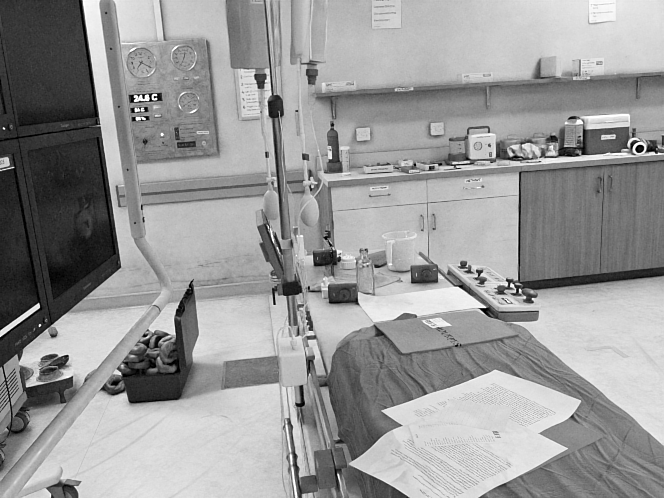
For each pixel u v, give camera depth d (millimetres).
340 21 4395
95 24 4196
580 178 4274
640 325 3718
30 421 3047
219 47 4332
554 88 4704
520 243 4328
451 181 4161
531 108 4717
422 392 1210
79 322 4425
